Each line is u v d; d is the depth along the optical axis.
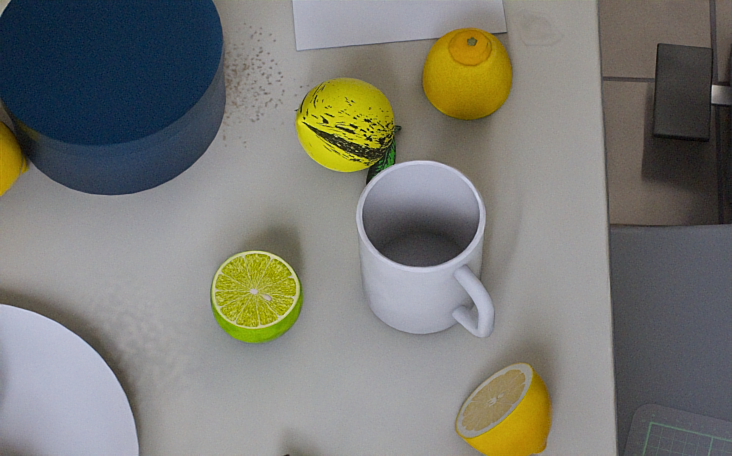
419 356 1.358
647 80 2.331
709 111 2.246
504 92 1.438
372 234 1.361
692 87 2.261
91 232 1.408
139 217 1.413
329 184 1.421
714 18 2.369
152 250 1.401
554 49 1.468
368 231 1.348
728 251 1.714
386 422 1.337
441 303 1.326
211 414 1.343
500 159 1.427
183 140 1.396
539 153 1.428
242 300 1.337
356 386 1.349
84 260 1.398
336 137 1.370
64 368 1.347
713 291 1.697
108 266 1.396
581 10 1.483
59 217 1.415
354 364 1.357
